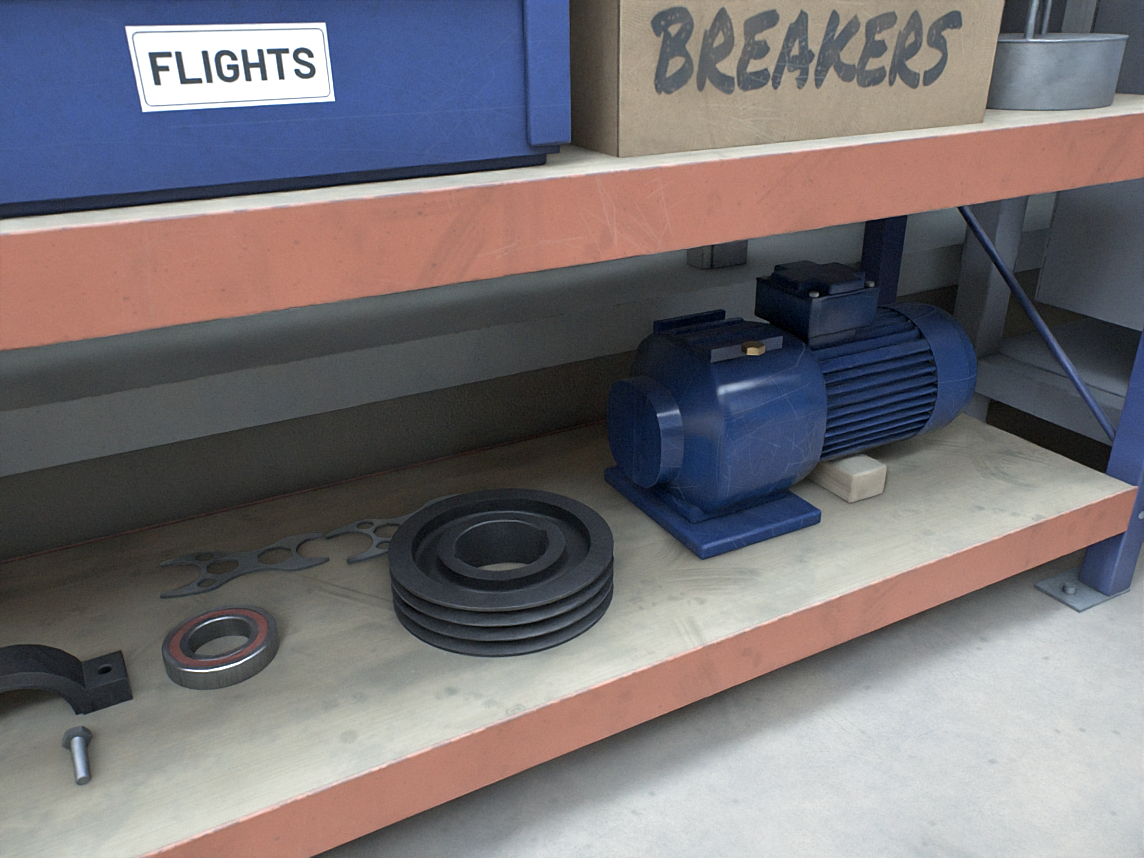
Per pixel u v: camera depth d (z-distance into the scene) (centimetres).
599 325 117.2
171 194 51.1
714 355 87.9
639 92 62.7
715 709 93.8
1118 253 115.8
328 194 53.0
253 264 50.0
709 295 123.7
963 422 119.6
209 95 49.7
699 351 89.2
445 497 102.5
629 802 83.2
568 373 118.1
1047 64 82.4
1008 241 125.9
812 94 68.8
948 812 81.8
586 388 120.3
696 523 94.0
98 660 75.2
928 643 102.9
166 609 85.1
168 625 82.9
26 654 71.2
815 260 135.3
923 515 98.5
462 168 58.6
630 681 76.1
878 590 87.7
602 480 106.6
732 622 82.1
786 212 65.8
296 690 74.8
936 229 151.6
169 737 70.3
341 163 54.3
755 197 64.1
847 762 87.2
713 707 94.1
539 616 77.6
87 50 46.4
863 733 90.6
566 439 116.6
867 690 96.1
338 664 77.7
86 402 92.0
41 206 48.4
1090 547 110.2
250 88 50.5
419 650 79.2
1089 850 78.2
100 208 49.8
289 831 65.2
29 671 69.5
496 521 89.3
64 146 47.4
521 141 59.2
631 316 119.0
